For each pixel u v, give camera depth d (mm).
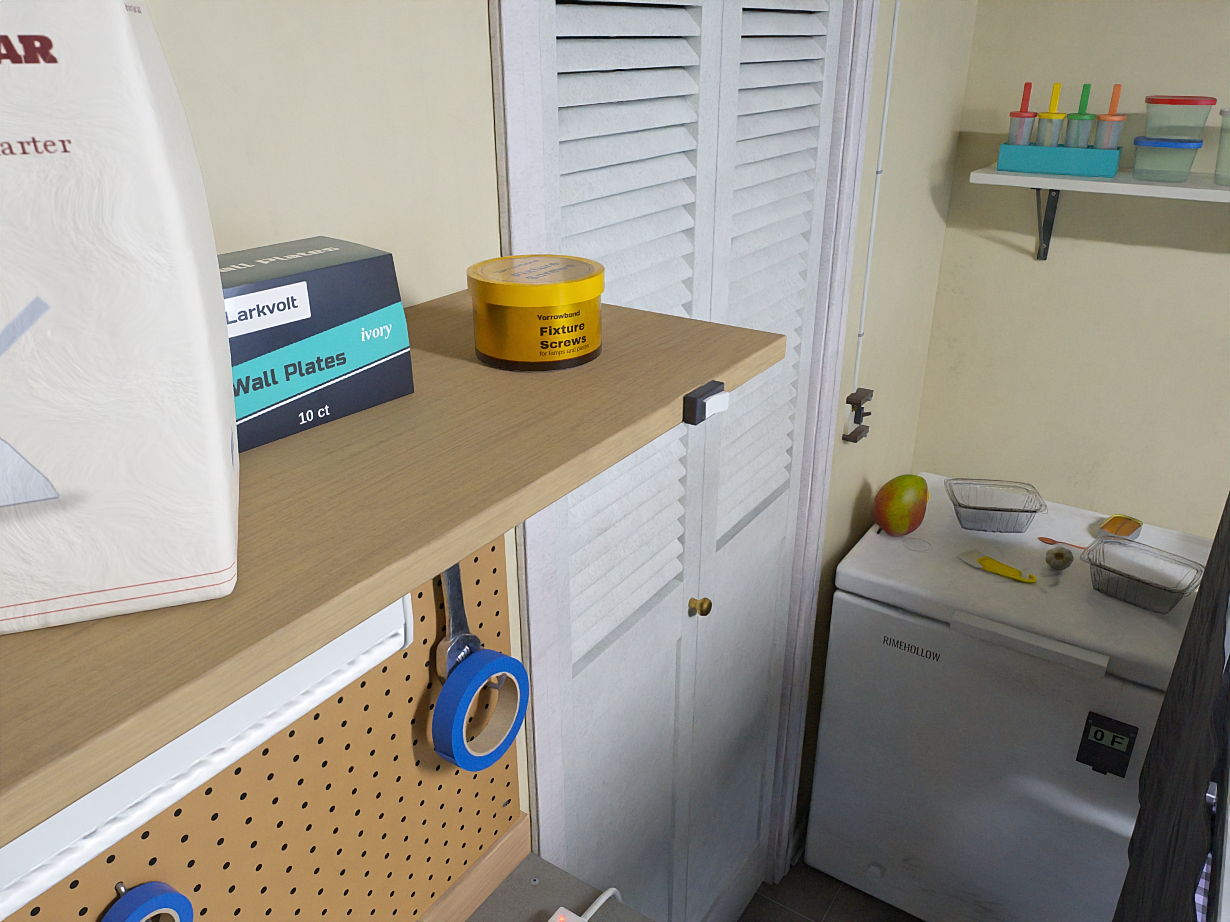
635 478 1240
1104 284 1992
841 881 2198
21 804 288
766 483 1653
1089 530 1985
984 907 1949
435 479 481
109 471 340
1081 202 1963
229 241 639
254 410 511
